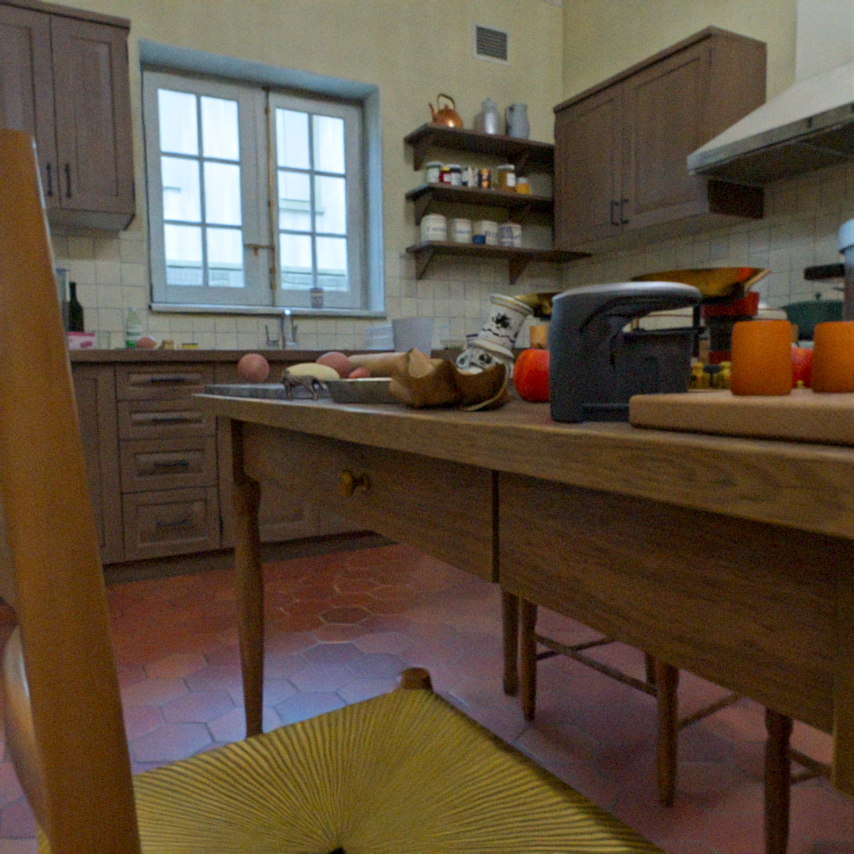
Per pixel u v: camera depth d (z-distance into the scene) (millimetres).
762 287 3134
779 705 386
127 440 2660
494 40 3973
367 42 3621
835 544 354
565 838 520
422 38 3766
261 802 578
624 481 387
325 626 2223
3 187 238
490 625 2208
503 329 1090
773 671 388
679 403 393
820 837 1190
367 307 3941
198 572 2857
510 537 599
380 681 1820
